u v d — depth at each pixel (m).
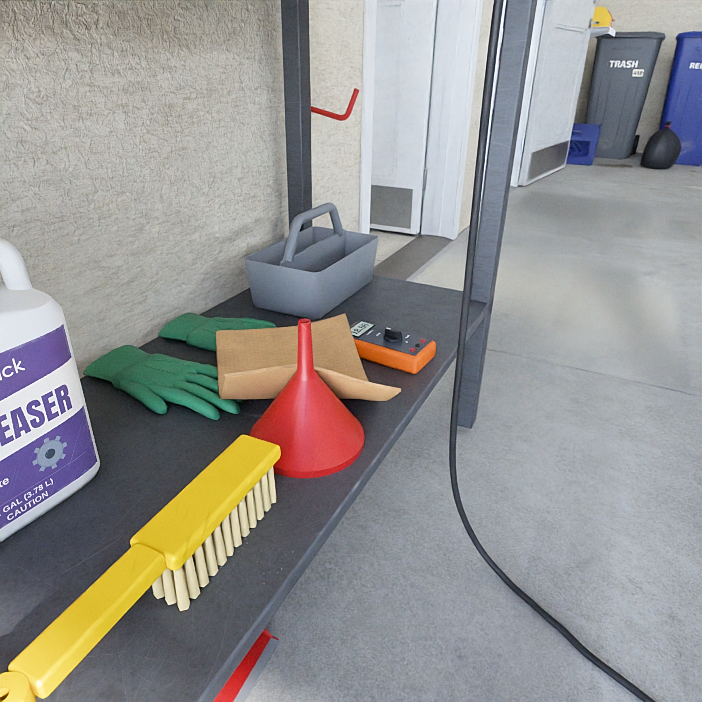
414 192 2.434
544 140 3.636
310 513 0.568
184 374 0.774
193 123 0.922
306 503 0.580
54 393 0.530
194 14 0.872
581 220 2.849
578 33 3.627
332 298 1.007
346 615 0.801
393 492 1.031
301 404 0.620
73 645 0.359
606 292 1.954
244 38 0.988
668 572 0.878
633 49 4.311
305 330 0.600
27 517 0.538
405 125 2.330
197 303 1.032
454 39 2.153
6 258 0.512
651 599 0.833
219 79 0.954
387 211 2.523
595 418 1.257
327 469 0.617
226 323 0.919
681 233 2.659
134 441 0.669
